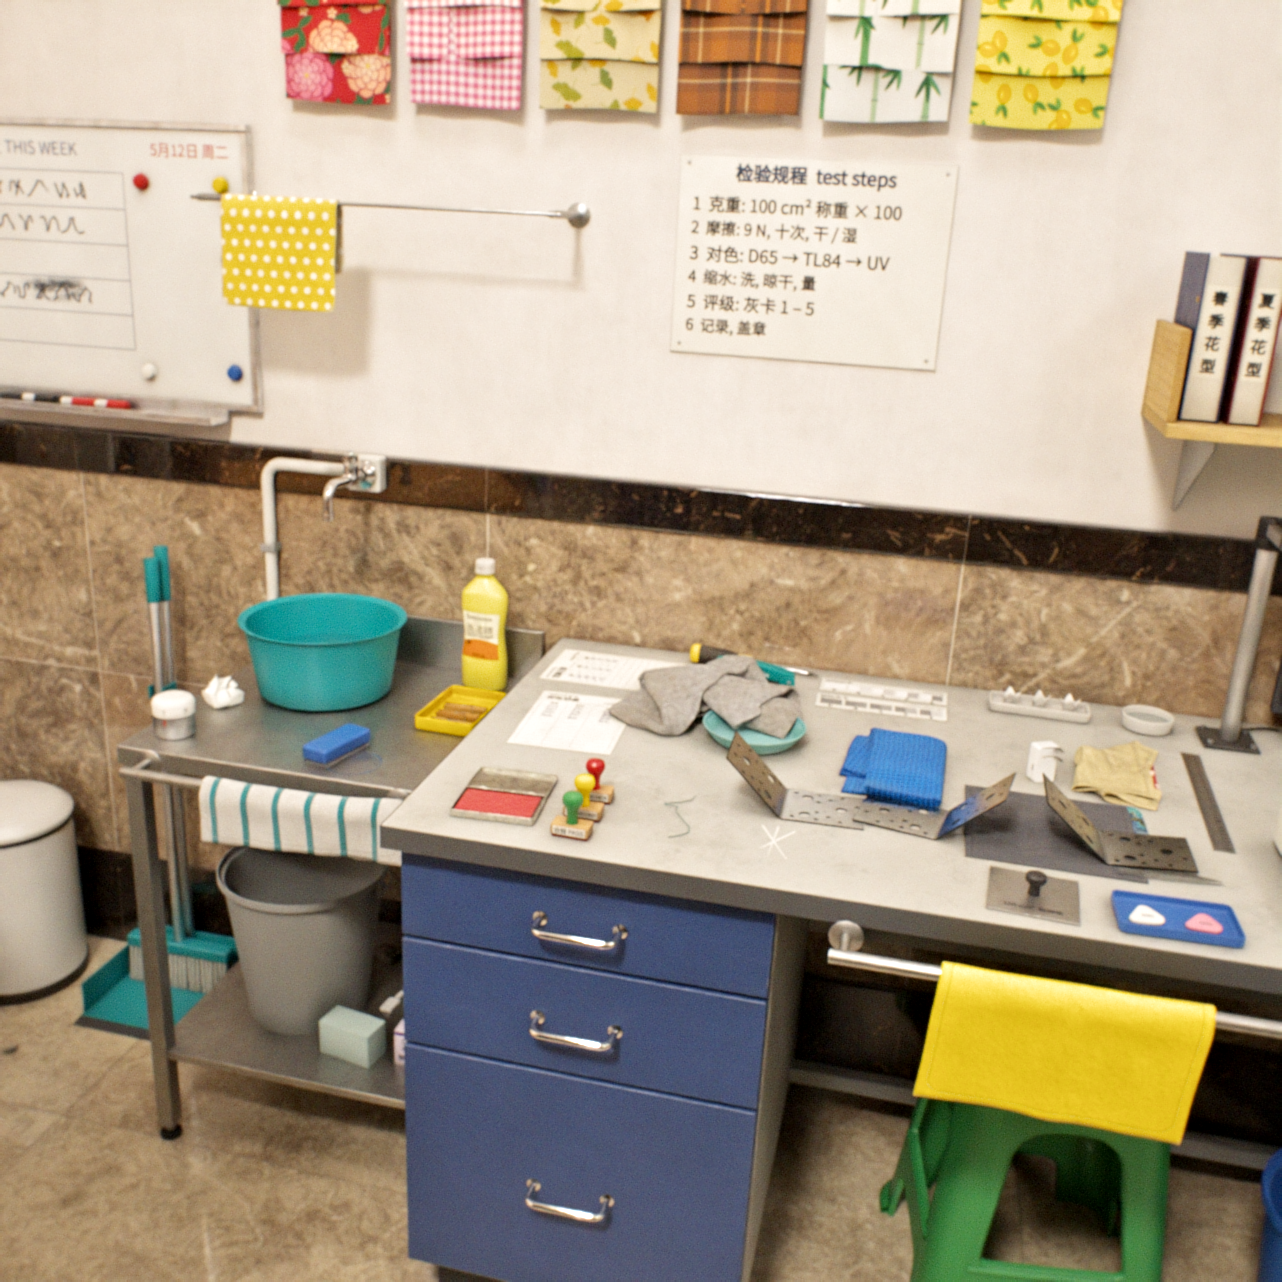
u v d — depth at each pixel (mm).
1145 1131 1319
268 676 2002
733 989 1486
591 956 1518
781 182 1899
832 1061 2324
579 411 2085
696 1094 1544
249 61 2034
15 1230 1889
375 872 2185
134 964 2498
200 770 1839
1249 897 1431
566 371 2069
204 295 2159
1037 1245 1965
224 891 2019
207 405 2217
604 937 1505
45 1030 2346
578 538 2132
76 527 2357
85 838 2580
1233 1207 2062
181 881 2455
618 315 2021
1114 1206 1953
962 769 1735
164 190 2118
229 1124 2134
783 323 1962
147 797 1897
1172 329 1702
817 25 1826
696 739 1789
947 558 1988
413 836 1488
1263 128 1735
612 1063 1559
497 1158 1648
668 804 1580
